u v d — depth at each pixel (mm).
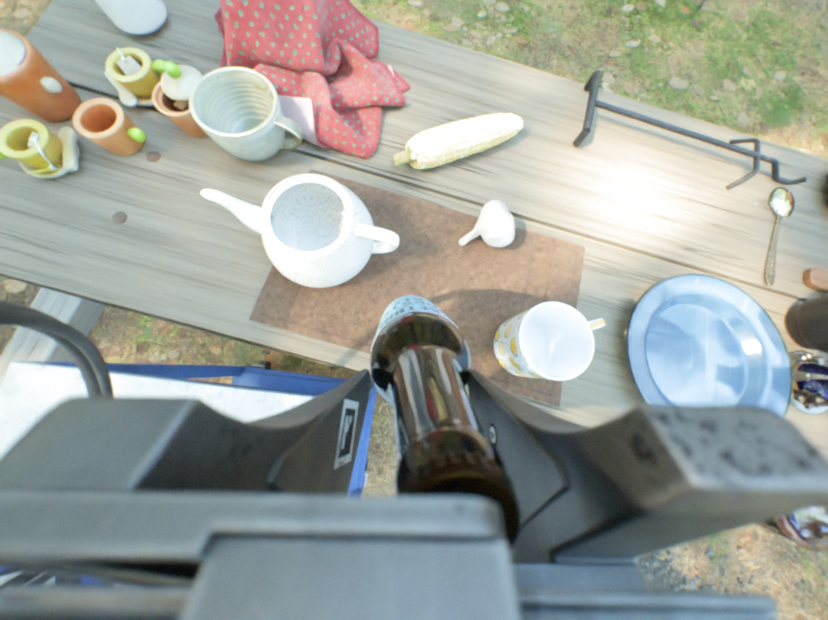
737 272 435
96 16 427
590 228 428
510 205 424
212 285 365
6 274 347
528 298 394
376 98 414
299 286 371
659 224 440
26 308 104
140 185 383
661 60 1565
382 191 407
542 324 375
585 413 373
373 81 410
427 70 460
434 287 386
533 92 469
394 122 435
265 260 377
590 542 55
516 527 56
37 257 354
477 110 453
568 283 403
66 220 366
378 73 428
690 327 407
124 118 358
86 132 349
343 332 364
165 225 375
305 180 313
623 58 1543
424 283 385
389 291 379
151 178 386
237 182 395
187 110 365
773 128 1536
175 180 388
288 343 359
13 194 366
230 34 353
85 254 360
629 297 411
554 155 448
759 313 401
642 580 64
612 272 417
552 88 474
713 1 1691
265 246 315
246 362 1082
